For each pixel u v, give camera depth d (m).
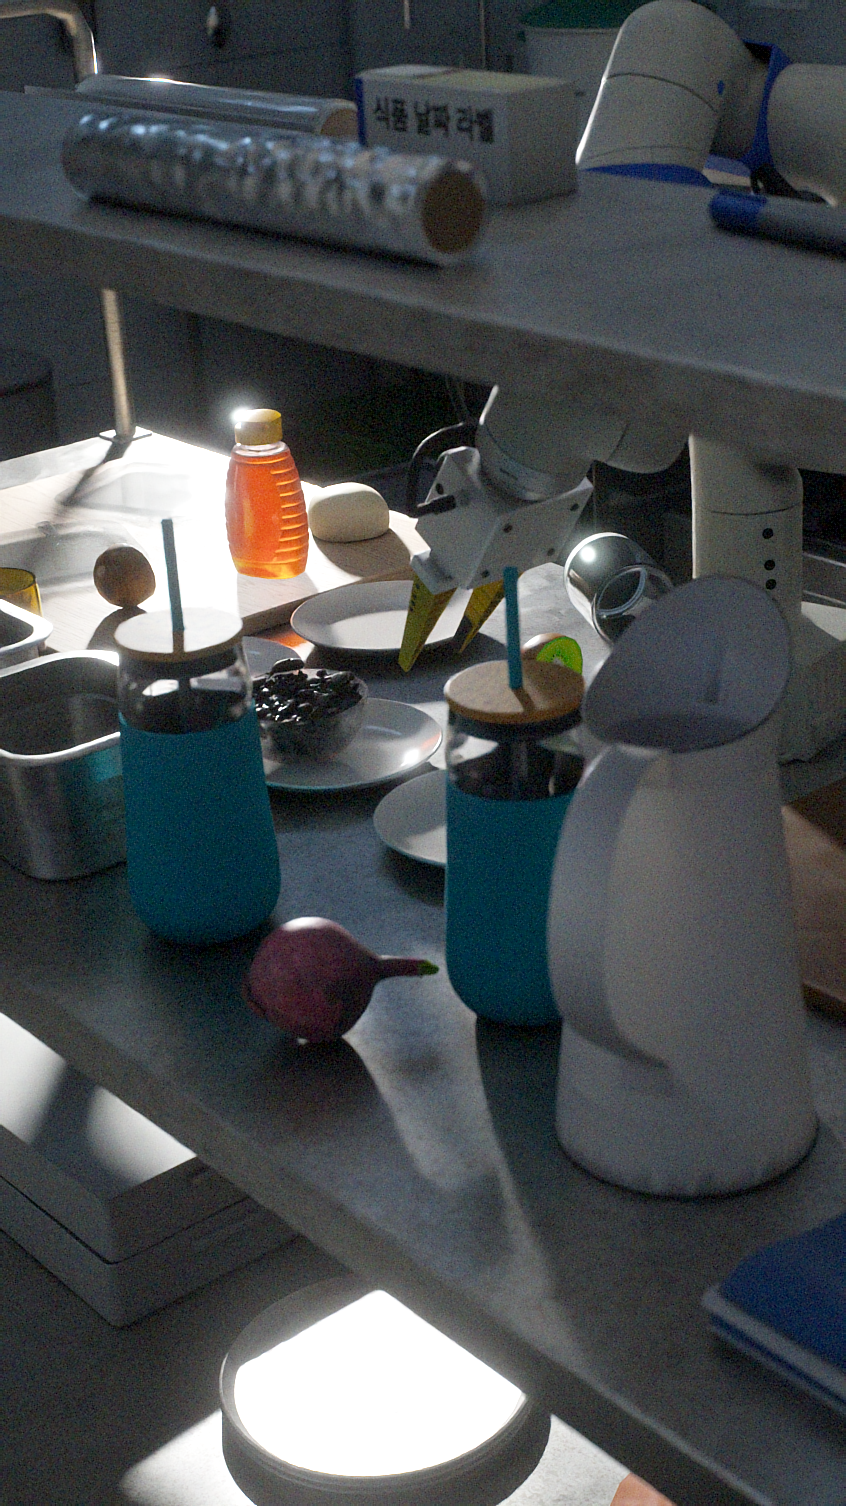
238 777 1.383
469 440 1.464
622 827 1.103
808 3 3.894
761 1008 1.131
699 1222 1.134
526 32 3.785
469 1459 1.938
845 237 0.982
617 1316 1.070
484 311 0.932
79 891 1.509
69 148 1.205
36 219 1.188
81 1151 2.168
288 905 1.473
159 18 4.589
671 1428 0.997
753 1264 1.044
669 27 1.410
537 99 1.135
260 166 1.078
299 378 5.066
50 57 4.459
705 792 1.086
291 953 1.280
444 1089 1.260
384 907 1.463
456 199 1.008
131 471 2.345
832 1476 0.964
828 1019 1.305
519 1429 2.001
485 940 1.282
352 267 1.027
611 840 1.011
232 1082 1.279
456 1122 1.229
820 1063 1.263
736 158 1.485
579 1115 1.174
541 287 0.967
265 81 4.791
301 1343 2.100
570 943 1.016
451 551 1.496
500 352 0.924
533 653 1.730
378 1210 1.159
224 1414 2.010
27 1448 2.015
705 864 1.096
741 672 1.158
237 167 1.091
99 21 4.505
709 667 1.167
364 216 1.021
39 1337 2.157
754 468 1.603
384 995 1.359
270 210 1.077
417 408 4.756
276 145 1.080
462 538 1.482
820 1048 1.277
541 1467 1.955
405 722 1.710
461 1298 1.096
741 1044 1.130
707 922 1.106
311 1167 1.197
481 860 1.265
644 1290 1.086
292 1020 1.283
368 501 2.091
